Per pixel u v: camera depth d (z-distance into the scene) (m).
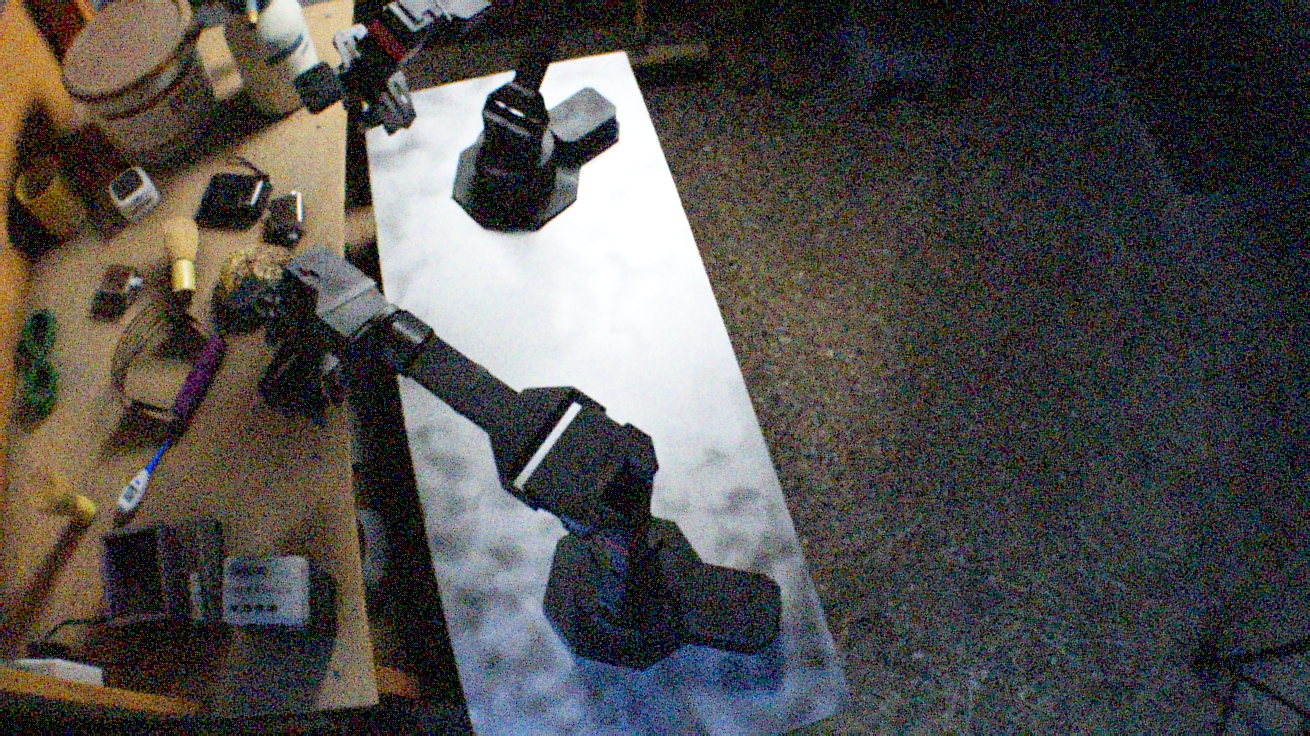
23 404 0.903
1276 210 2.454
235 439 0.924
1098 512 1.915
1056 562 1.852
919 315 2.097
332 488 0.915
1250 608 1.835
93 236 1.020
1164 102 2.590
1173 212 2.366
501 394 0.682
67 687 0.524
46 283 0.981
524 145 1.180
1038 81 2.535
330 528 0.895
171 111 1.012
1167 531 1.909
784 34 2.307
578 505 0.641
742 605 1.006
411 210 1.259
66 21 1.008
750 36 2.463
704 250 2.113
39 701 0.509
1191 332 2.176
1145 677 1.744
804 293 2.089
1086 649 1.766
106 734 0.774
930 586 1.805
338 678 0.826
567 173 1.302
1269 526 1.940
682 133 2.267
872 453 1.928
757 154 2.261
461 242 1.243
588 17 2.367
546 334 1.192
